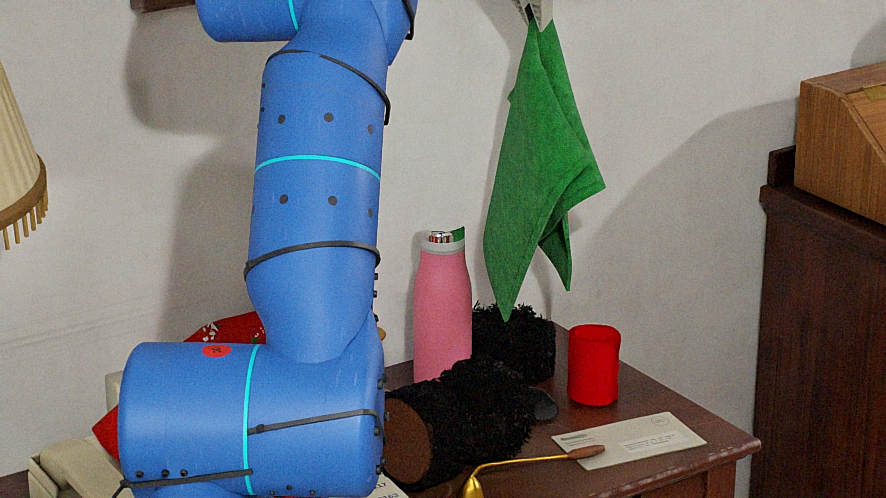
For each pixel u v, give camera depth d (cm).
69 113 236.4
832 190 290.2
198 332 243.1
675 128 288.6
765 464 313.3
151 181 245.1
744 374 312.2
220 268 254.4
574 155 242.2
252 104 249.5
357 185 173.0
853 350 291.9
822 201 293.2
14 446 246.2
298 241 170.1
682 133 289.7
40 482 230.8
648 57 281.8
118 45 237.1
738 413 314.2
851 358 292.6
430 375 260.7
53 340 244.6
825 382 298.2
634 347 297.7
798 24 295.4
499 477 244.4
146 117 242.0
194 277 252.7
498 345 263.3
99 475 225.9
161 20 239.1
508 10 266.2
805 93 290.5
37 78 232.8
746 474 319.5
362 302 171.1
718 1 285.6
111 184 242.3
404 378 268.2
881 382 288.6
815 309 296.7
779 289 302.2
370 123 175.5
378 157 176.2
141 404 165.8
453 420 237.7
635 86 282.1
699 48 286.4
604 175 284.1
